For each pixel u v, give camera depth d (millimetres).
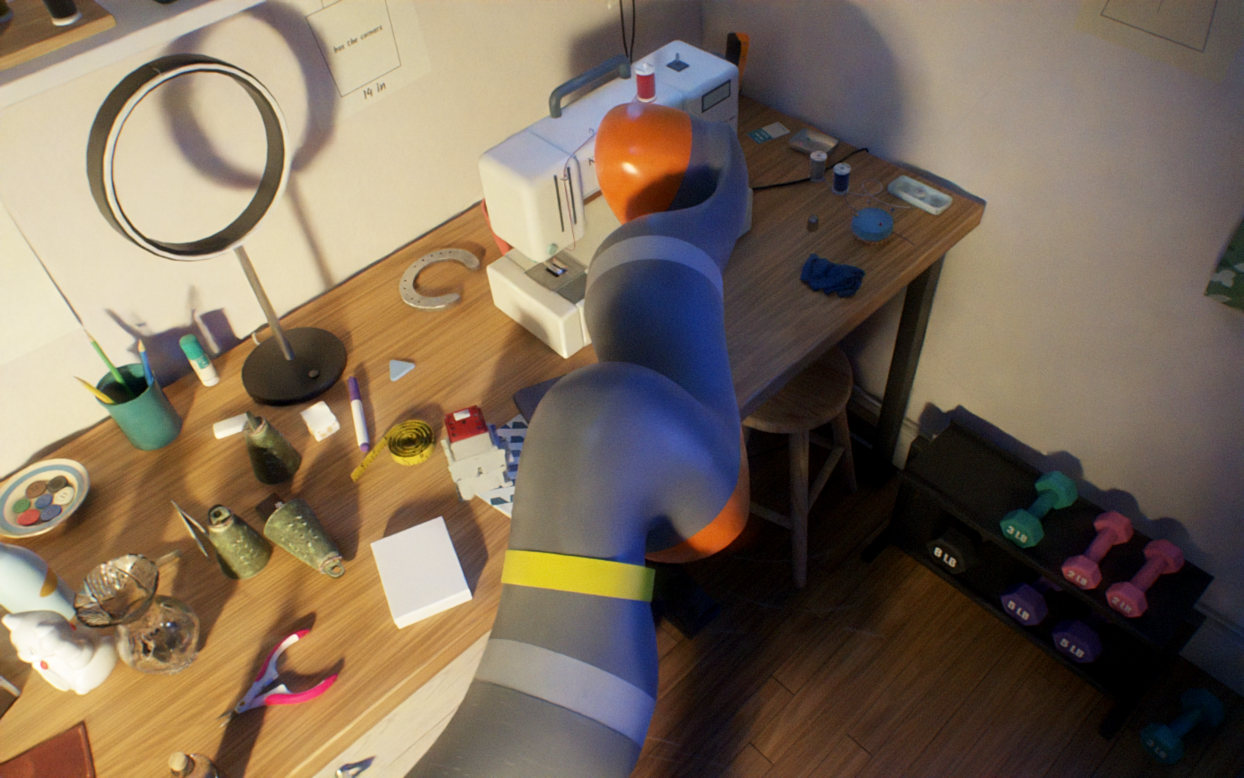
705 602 1858
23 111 1067
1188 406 1463
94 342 1215
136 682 1050
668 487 717
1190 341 1398
